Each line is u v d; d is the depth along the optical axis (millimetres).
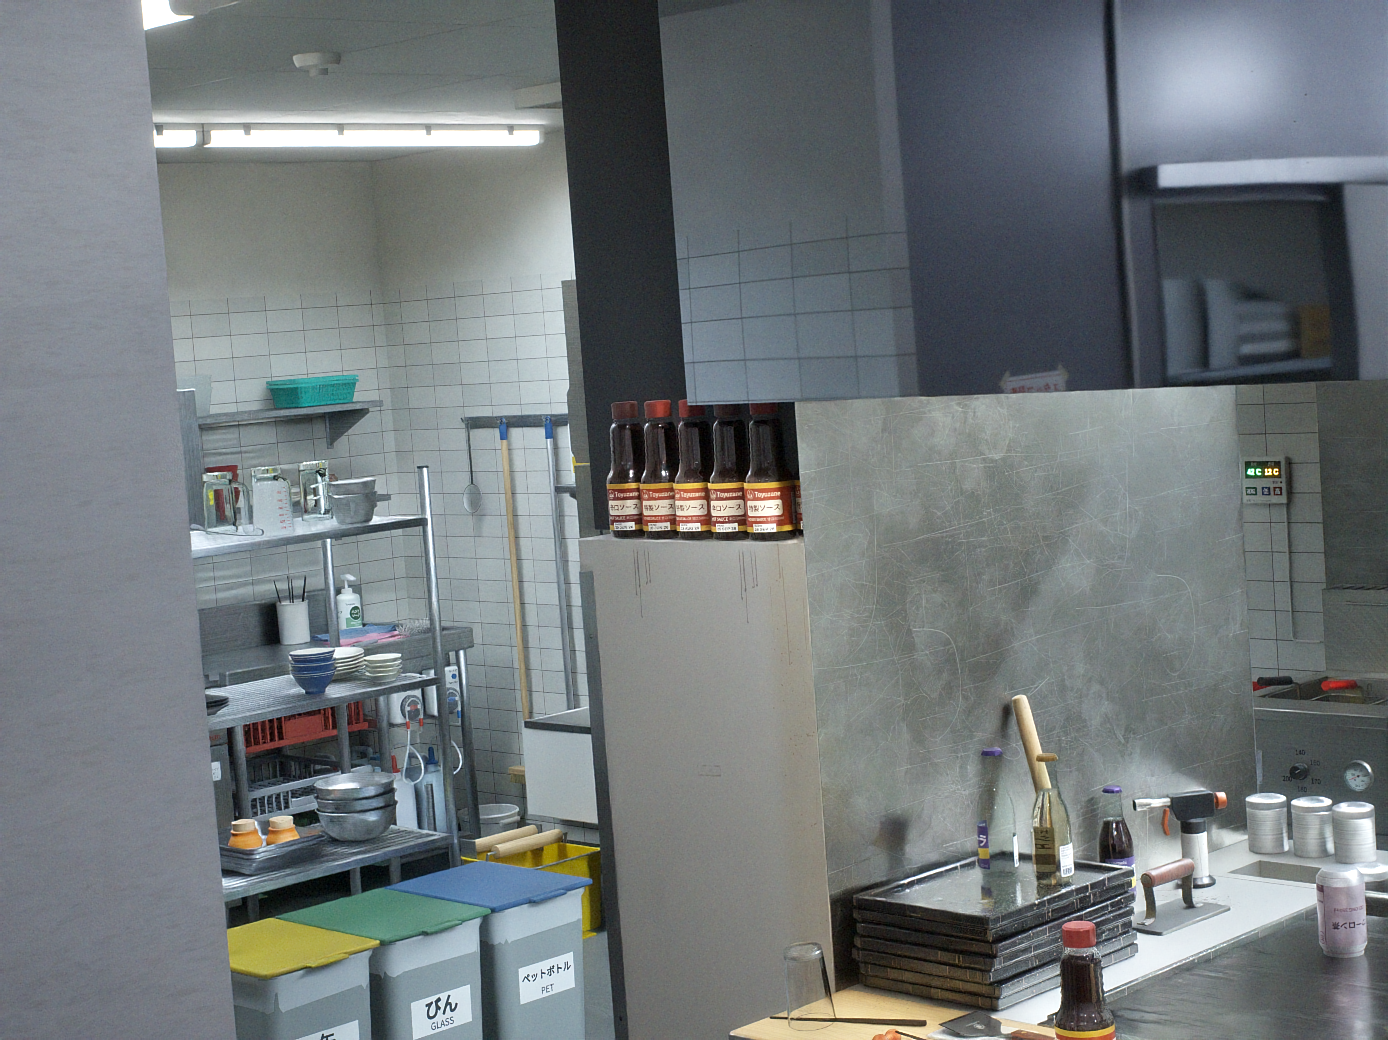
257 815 7586
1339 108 2705
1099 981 2924
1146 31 2871
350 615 8362
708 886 3620
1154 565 4007
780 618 3454
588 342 3850
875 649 3515
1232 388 4166
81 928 1987
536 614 8225
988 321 3083
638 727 3689
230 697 5986
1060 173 2980
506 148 8070
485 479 8335
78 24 1979
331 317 8470
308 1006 5233
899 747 3556
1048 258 3007
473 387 8326
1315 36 2716
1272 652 6209
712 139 3389
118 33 2005
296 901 8059
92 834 1993
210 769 2073
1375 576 5978
